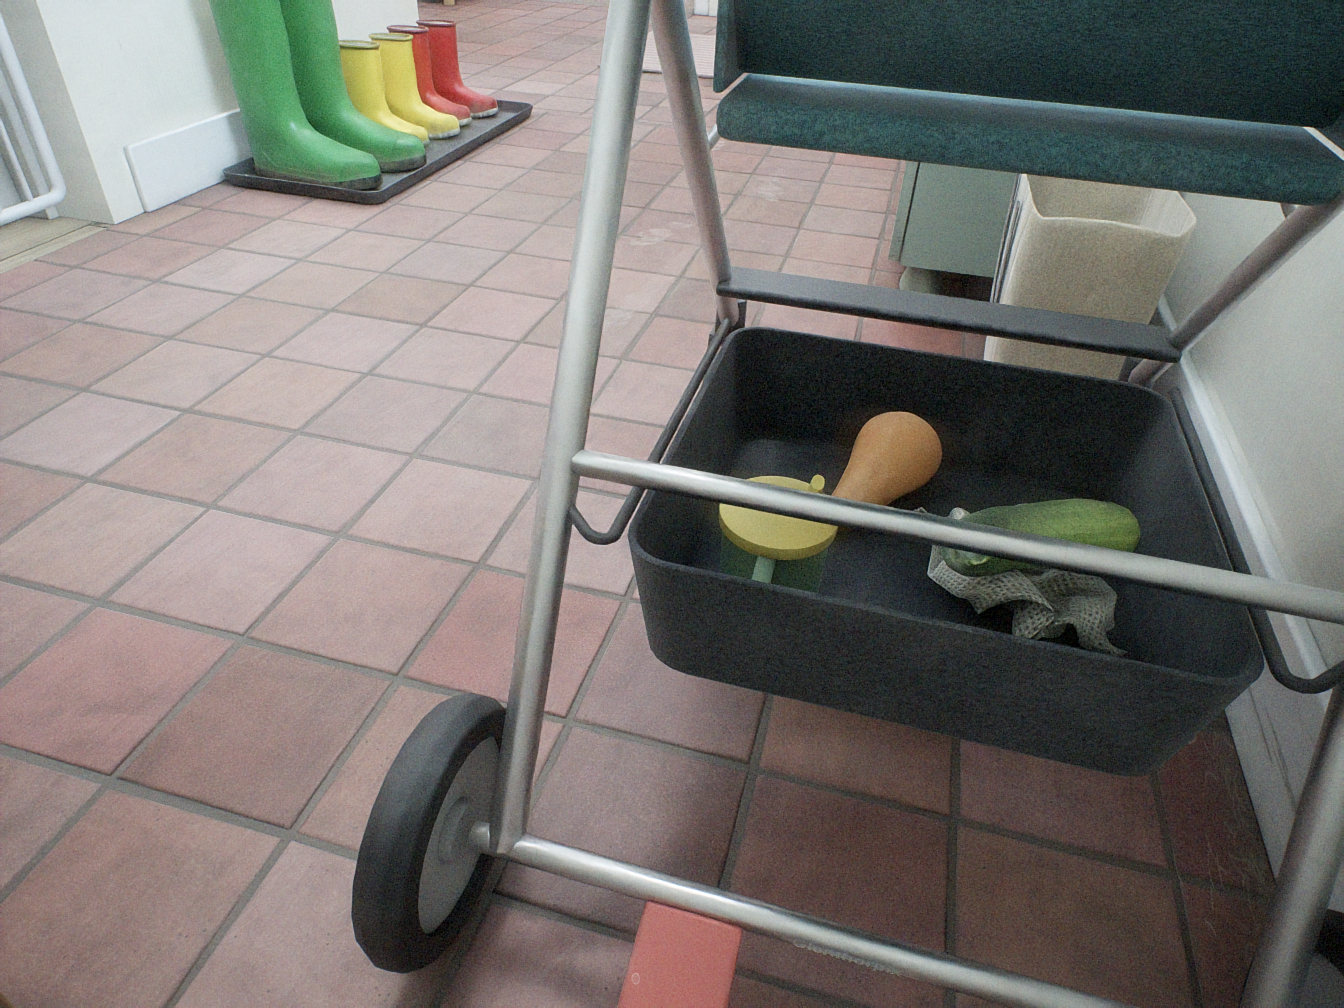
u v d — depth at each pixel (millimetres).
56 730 704
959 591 551
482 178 1882
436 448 1048
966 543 459
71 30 1437
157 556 876
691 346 1287
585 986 562
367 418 1096
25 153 1524
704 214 744
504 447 1055
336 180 1741
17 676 747
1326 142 818
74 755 686
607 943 585
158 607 819
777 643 500
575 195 1819
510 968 569
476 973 566
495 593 851
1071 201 1179
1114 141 473
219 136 1764
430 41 2169
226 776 676
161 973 559
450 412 1116
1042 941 596
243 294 1376
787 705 753
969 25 473
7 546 880
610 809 665
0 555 869
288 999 549
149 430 1057
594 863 529
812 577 550
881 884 625
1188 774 711
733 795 679
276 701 736
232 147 1803
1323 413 727
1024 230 969
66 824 641
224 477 986
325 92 1801
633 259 1547
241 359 1205
